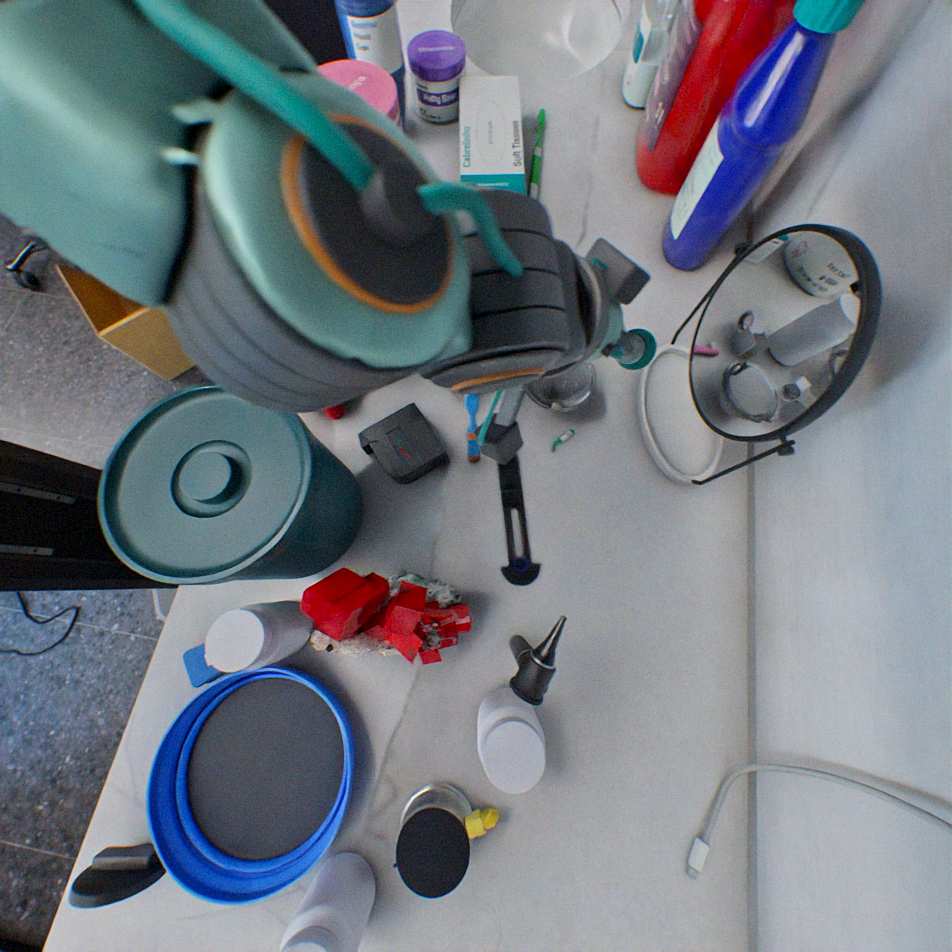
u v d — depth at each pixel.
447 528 0.445
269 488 0.294
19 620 1.324
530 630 0.415
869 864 0.265
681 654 0.408
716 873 0.358
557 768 0.381
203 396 0.313
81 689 1.266
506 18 0.836
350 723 0.393
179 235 0.085
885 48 0.372
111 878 0.321
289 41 0.095
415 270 0.100
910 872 0.241
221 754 0.382
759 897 0.347
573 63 0.856
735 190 0.424
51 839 1.158
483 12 0.807
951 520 0.252
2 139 0.077
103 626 1.317
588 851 0.363
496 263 0.145
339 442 0.474
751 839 0.363
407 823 0.338
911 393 0.292
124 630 1.313
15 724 1.240
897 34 0.361
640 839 0.365
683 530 0.442
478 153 0.531
